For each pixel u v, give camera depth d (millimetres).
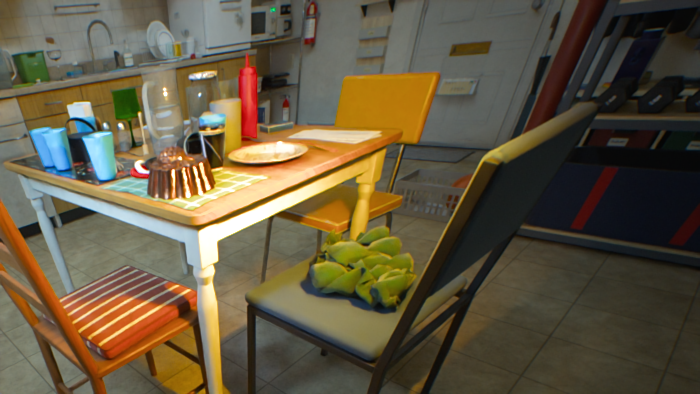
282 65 4194
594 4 1473
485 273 882
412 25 3186
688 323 1358
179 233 816
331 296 913
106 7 3003
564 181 1757
